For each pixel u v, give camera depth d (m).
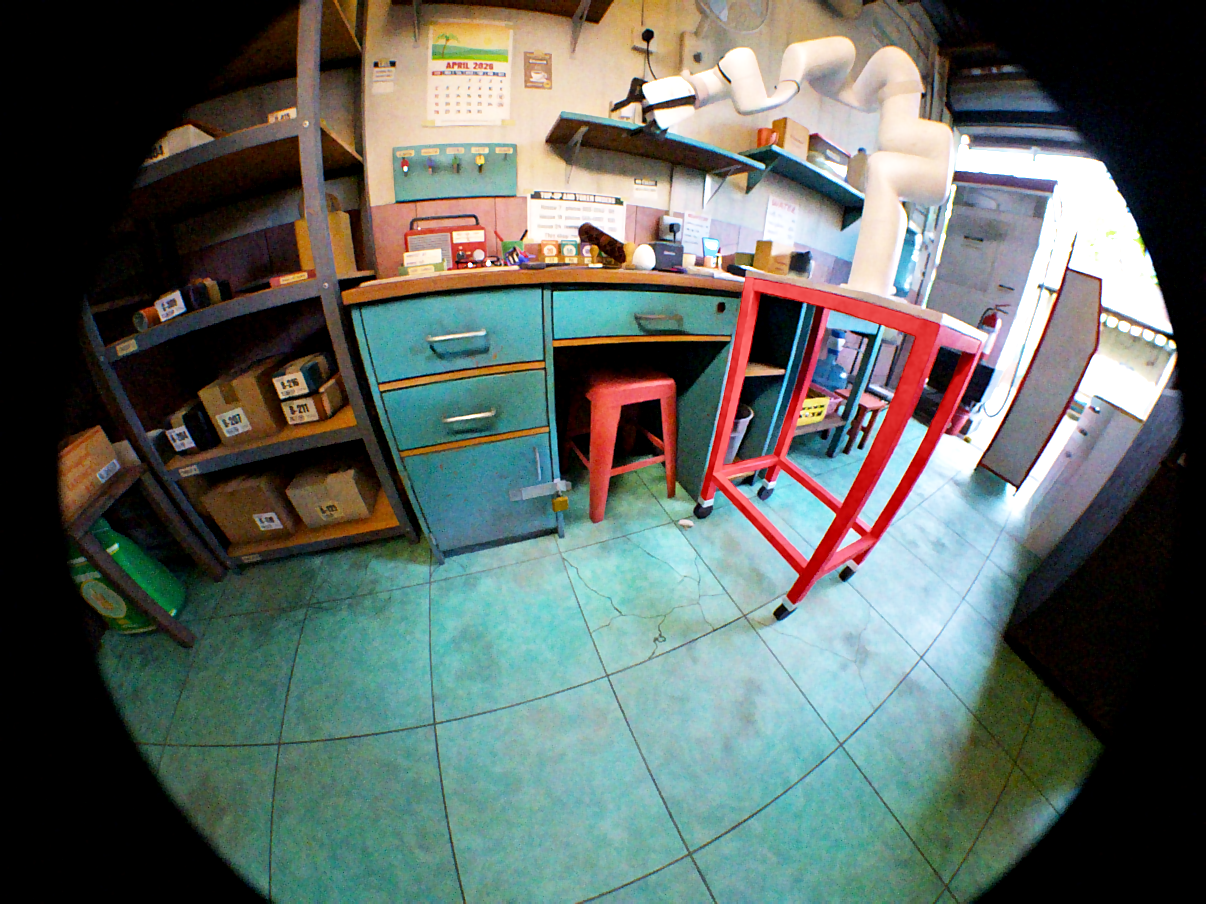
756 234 1.206
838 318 1.006
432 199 0.746
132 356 0.448
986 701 0.484
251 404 0.551
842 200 1.173
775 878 0.301
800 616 0.786
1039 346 1.023
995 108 0.778
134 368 0.467
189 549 0.545
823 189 1.103
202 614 0.534
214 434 0.539
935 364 2.117
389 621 0.695
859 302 0.454
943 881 0.205
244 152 0.297
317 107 0.302
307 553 0.819
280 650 0.547
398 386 0.582
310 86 0.262
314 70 0.249
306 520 0.783
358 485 0.831
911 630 0.709
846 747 0.488
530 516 0.903
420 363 0.576
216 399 0.493
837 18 0.637
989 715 0.452
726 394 0.858
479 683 0.609
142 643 0.374
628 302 0.682
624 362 1.099
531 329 0.634
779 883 0.293
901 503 0.682
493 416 0.703
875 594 0.829
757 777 0.465
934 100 0.976
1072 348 0.853
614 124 0.643
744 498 0.892
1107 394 2.850
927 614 0.746
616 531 1.045
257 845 0.202
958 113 1.028
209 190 0.355
